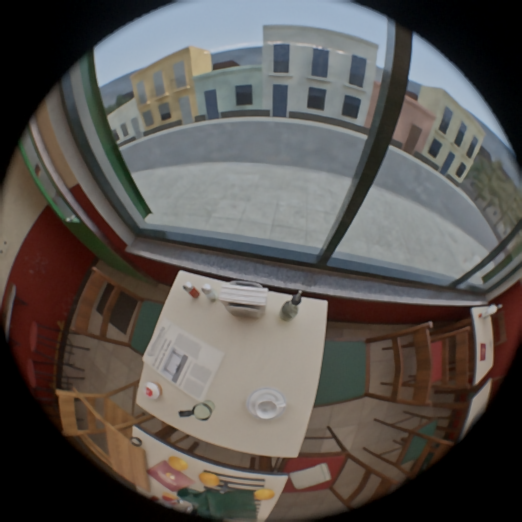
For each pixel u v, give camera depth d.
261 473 0.154
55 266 0.720
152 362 0.369
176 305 0.502
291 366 0.397
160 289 1.299
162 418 0.254
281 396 0.332
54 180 0.219
